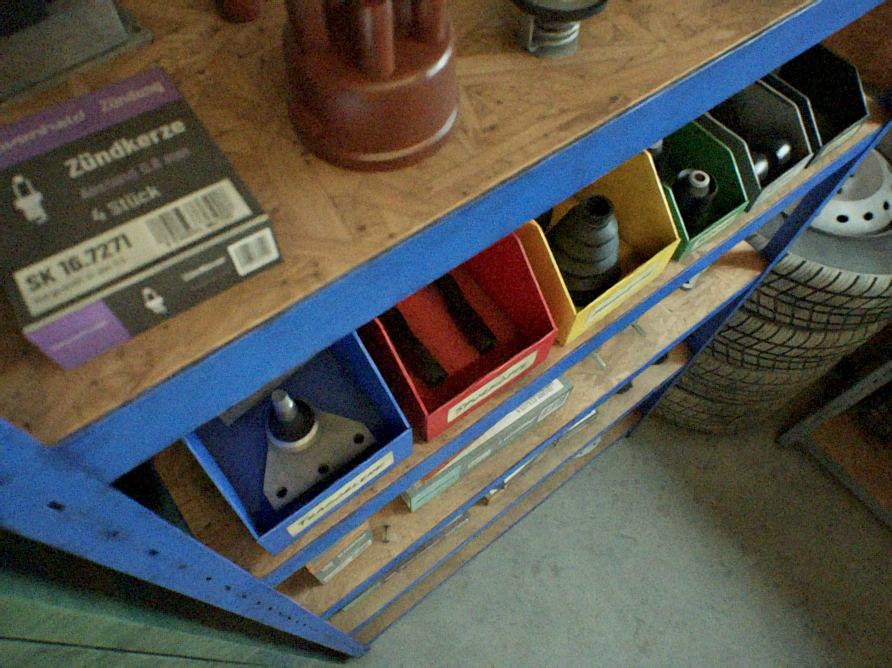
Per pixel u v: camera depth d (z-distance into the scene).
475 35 0.348
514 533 1.727
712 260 0.748
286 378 0.598
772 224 1.228
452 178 0.297
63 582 0.340
